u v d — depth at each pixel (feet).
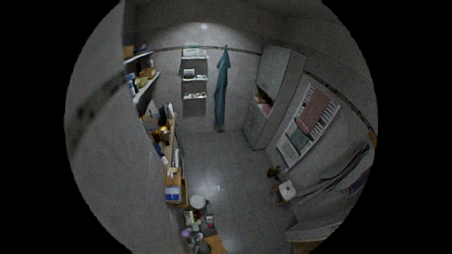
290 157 4.461
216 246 2.313
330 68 2.209
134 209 0.613
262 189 4.996
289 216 3.578
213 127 7.762
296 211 3.593
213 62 4.822
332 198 1.881
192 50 3.992
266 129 5.630
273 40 4.367
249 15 3.372
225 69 4.906
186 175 5.294
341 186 1.678
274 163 6.116
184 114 6.487
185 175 5.284
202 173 5.521
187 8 2.737
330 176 2.084
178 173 1.982
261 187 5.089
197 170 5.619
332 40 1.598
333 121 2.488
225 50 4.424
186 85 5.077
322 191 2.402
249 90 6.343
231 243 2.737
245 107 7.169
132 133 0.985
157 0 1.946
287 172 4.917
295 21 2.829
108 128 0.570
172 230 1.248
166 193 1.608
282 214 3.752
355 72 1.178
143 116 4.127
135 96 2.523
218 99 6.089
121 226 0.299
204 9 2.941
